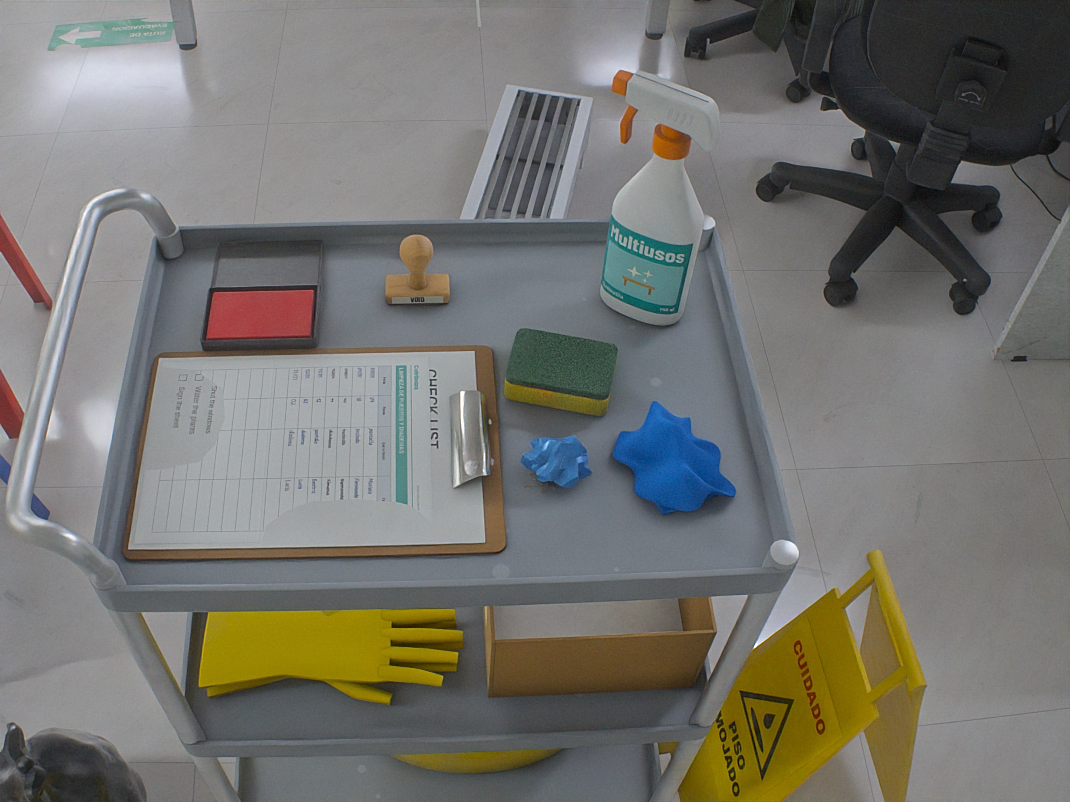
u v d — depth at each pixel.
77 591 1.787
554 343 1.019
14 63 2.716
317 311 1.052
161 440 0.963
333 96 2.653
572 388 0.987
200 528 0.909
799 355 2.197
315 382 1.012
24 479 0.832
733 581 0.897
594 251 1.144
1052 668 1.779
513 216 2.209
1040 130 2.020
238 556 0.896
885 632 1.279
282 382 1.010
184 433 0.969
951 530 1.950
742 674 1.456
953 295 2.298
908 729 1.257
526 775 1.487
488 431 0.982
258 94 2.649
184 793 1.586
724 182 2.519
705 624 1.139
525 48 2.819
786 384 2.148
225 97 2.638
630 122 0.944
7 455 1.949
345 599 0.877
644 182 0.970
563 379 0.993
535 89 2.482
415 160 2.512
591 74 2.759
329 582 0.890
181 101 2.623
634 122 2.642
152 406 0.986
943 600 1.858
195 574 0.887
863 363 2.193
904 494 1.996
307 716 1.170
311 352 1.036
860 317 2.273
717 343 1.073
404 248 1.032
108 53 2.749
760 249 2.384
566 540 0.926
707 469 0.964
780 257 2.372
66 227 2.331
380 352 1.040
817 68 2.084
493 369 1.034
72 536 0.812
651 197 0.972
